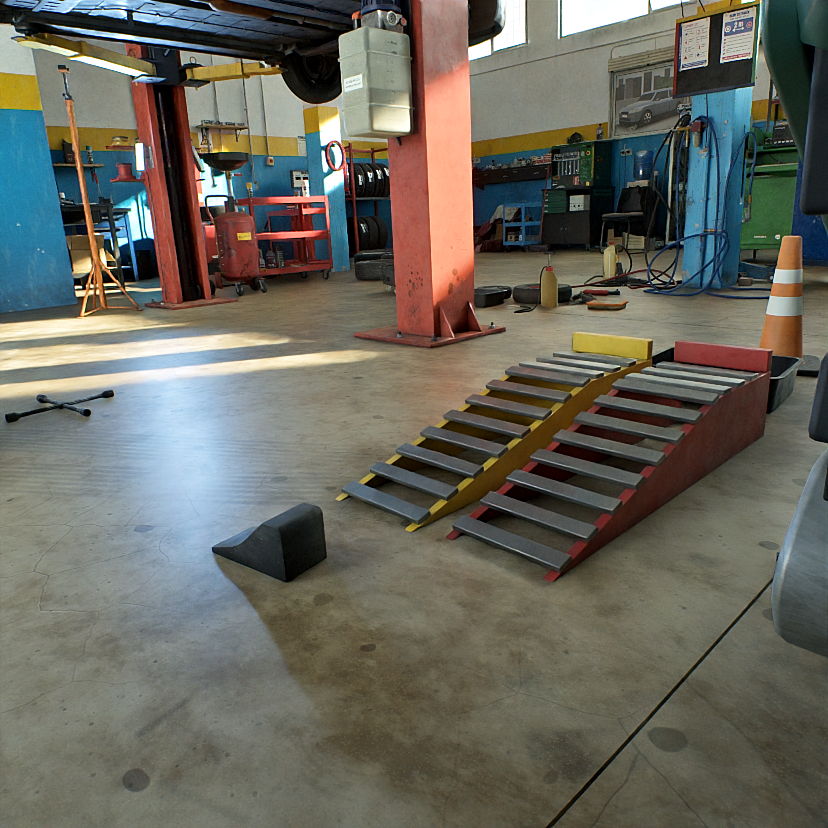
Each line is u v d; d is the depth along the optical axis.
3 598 1.067
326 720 0.774
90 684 0.853
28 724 0.785
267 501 1.403
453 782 0.679
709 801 0.640
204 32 4.141
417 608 0.991
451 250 3.095
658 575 1.047
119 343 3.529
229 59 8.984
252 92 9.305
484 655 0.877
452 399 2.121
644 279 5.450
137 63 4.343
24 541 1.267
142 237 8.607
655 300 4.176
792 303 2.225
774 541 1.132
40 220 5.440
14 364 3.088
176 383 2.531
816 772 0.665
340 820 0.641
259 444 1.774
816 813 0.619
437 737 0.740
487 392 1.669
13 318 4.925
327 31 4.274
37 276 5.500
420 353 2.870
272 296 5.503
